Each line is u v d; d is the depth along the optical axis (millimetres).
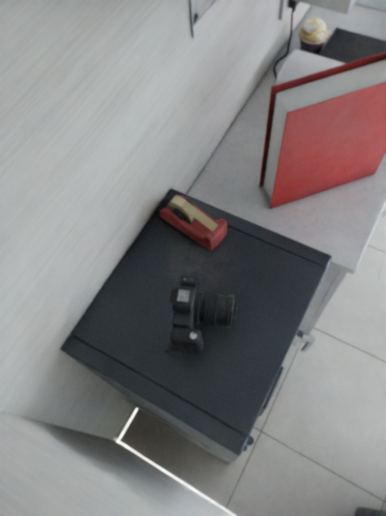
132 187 833
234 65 1038
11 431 637
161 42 712
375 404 1558
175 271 897
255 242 913
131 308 867
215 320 774
